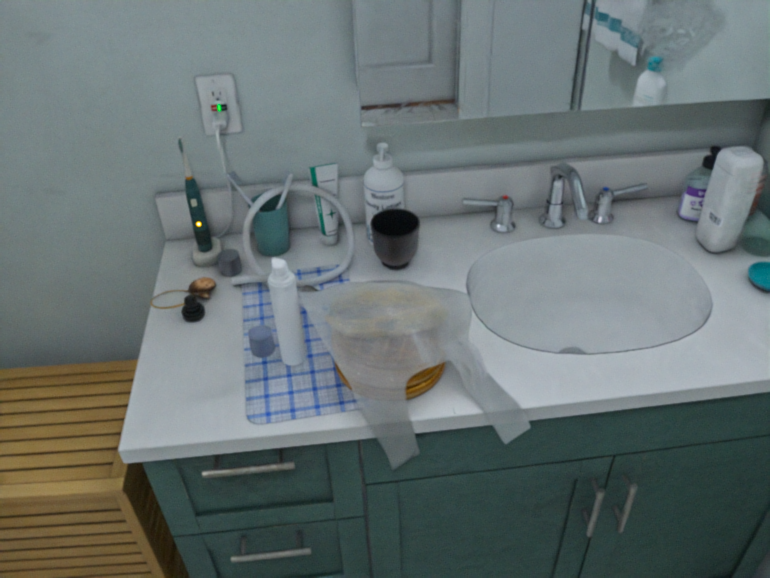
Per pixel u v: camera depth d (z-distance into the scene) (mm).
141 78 1221
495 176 1404
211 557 1255
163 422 1040
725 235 1285
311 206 1401
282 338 1088
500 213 1379
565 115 1359
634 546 1407
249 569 1299
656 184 1458
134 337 1589
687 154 1420
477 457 1145
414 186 1398
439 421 1037
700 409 1135
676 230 1383
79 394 1453
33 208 1355
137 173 1335
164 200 1355
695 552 1455
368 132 1336
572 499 1259
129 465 1310
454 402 1053
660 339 1371
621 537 1378
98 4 1135
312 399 1065
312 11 1183
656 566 1473
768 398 1138
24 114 1236
